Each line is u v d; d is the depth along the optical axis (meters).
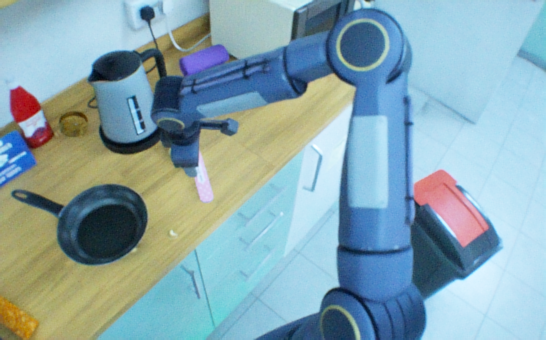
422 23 2.342
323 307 0.469
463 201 1.409
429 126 2.421
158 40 1.182
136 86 0.842
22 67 0.867
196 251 0.913
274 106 1.090
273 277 1.703
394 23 0.399
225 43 1.201
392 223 0.423
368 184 0.422
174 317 1.029
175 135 0.623
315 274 1.725
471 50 2.202
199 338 1.339
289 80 0.473
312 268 1.743
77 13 0.914
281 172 1.083
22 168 0.867
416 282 1.618
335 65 0.430
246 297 1.634
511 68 3.000
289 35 1.009
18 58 0.845
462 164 2.225
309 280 1.704
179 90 0.535
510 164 2.257
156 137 0.957
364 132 0.420
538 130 2.500
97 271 0.739
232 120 0.662
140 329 0.890
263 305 1.616
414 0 2.288
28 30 0.827
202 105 0.531
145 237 0.799
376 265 0.421
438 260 1.415
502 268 1.783
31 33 0.838
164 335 1.042
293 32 0.991
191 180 0.905
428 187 1.448
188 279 0.964
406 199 0.425
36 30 0.845
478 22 2.069
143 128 0.918
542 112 2.644
